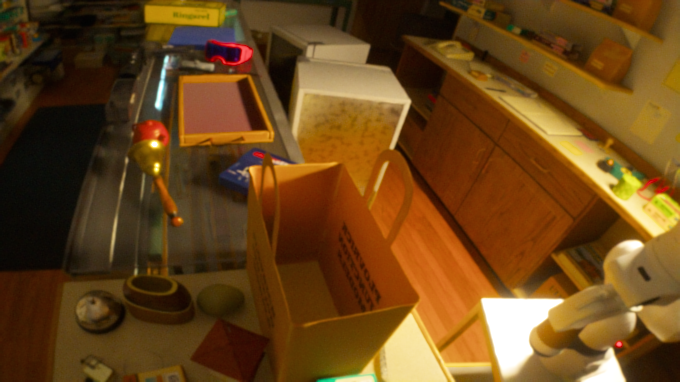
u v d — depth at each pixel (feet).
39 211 5.540
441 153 7.381
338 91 5.136
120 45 10.863
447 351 5.025
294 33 7.226
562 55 5.374
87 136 7.524
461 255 6.738
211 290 1.856
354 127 5.558
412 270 6.243
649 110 4.612
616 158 4.971
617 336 2.089
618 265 1.151
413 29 13.181
